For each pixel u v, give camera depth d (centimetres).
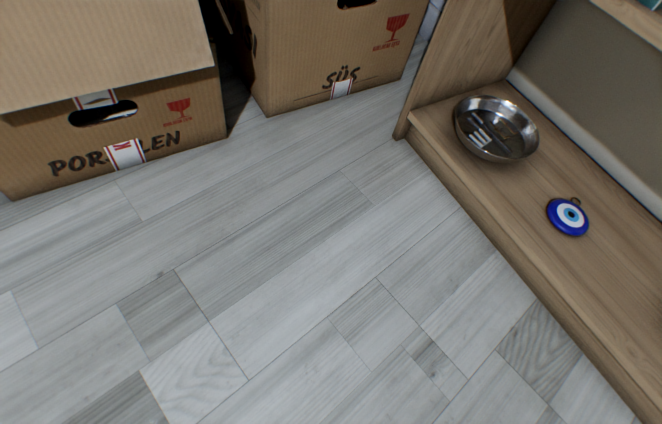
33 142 48.7
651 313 51.8
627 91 59.0
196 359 47.1
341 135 71.9
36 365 44.1
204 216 58.0
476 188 59.3
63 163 53.6
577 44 62.6
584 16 60.3
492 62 68.2
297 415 45.6
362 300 54.8
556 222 56.8
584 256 55.3
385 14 65.7
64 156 52.8
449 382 50.5
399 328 53.4
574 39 62.8
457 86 68.6
